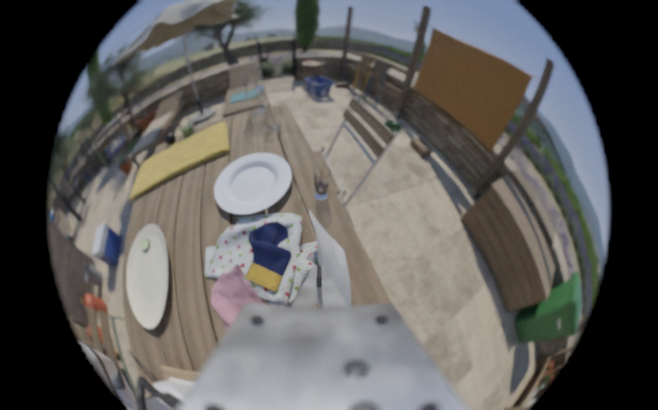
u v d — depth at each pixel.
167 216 0.448
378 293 0.389
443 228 1.379
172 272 0.353
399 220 1.393
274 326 0.063
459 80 1.220
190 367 0.217
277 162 0.579
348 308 0.080
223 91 2.784
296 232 0.430
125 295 0.254
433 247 1.271
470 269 1.161
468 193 1.671
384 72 2.125
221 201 0.473
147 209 0.450
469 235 1.355
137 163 1.477
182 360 0.220
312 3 4.342
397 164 1.790
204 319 0.306
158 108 1.932
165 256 0.356
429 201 1.539
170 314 0.286
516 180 1.079
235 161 0.570
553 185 2.501
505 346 0.671
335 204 0.525
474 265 1.182
